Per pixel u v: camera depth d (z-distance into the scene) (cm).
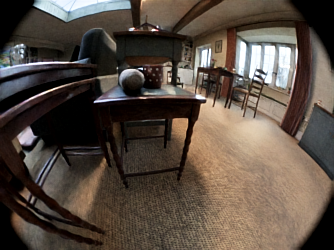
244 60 257.3
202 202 41.9
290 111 107.0
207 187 49.5
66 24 132.4
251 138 94.6
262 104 208.8
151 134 92.5
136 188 47.9
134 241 25.0
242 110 193.5
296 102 89.1
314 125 47.9
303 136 69.4
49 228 5.9
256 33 140.6
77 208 30.6
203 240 25.4
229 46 223.4
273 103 173.1
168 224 32.9
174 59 55.0
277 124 149.0
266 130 116.4
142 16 224.5
